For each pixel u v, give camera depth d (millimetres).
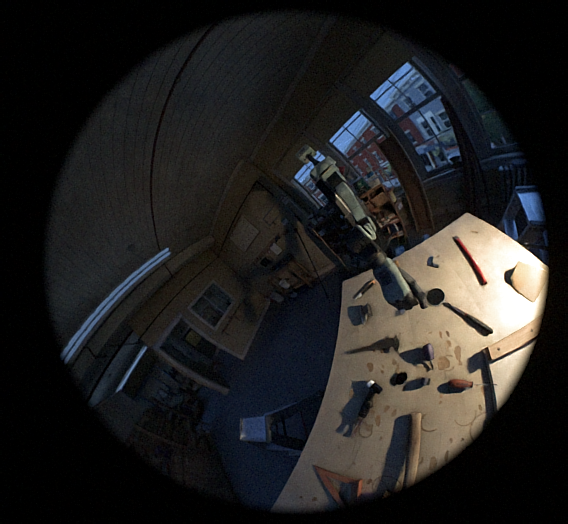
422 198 850
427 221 950
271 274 2944
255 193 2066
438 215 867
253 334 2955
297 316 2287
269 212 2252
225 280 3303
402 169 852
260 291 3971
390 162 906
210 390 1777
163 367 1655
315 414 527
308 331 1731
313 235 2319
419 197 884
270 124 1181
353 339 419
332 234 2019
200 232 2463
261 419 297
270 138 1429
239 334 2693
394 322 324
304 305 2407
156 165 429
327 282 2388
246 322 3057
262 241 2714
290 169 1780
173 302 1821
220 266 3403
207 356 3596
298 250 2614
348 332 469
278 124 1187
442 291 205
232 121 726
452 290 169
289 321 2352
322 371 987
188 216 1641
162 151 373
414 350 185
